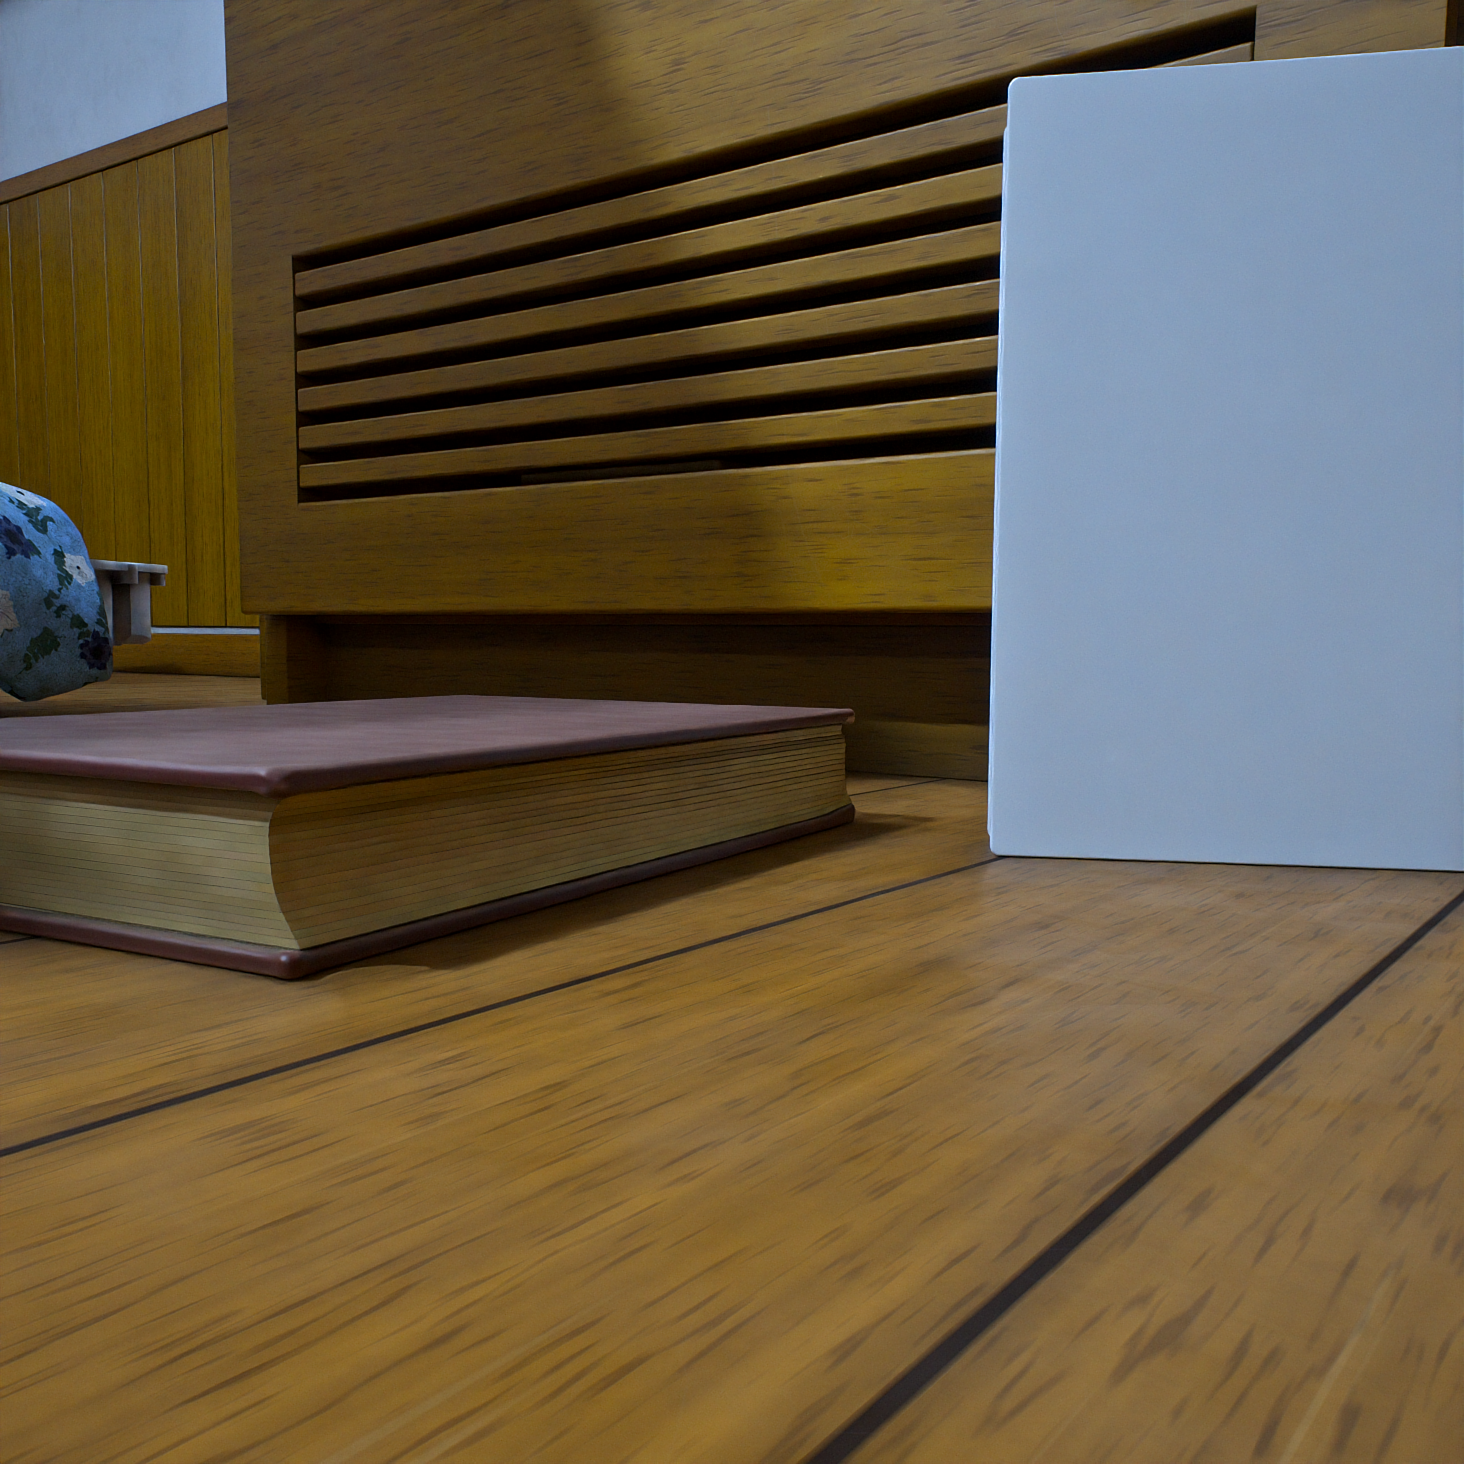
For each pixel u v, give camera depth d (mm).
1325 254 380
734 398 623
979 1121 185
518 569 708
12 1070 205
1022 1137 179
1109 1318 132
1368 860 389
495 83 698
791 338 603
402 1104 190
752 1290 137
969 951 284
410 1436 112
